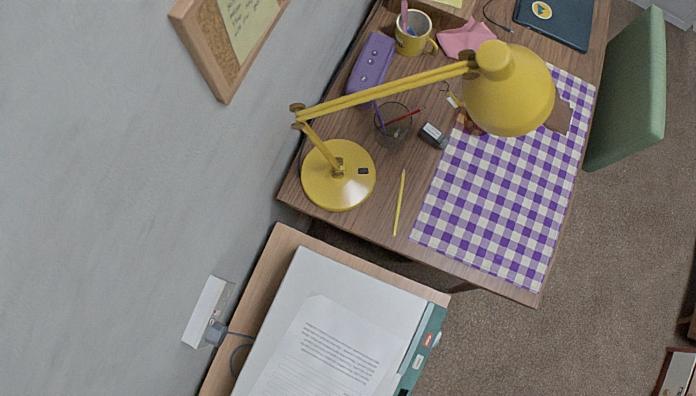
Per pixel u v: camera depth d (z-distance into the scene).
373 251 1.702
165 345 0.747
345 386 0.866
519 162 1.006
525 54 0.557
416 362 0.894
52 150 0.310
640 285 1.658
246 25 0.520
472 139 1.018
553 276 1.675
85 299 0.438
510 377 1.589
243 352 1.029
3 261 0.288
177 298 0.726
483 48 0.521
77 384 0.467
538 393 1.570
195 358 0.976
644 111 0.883
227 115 0.632
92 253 0.425
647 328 1.615
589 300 1.650
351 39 1.170
